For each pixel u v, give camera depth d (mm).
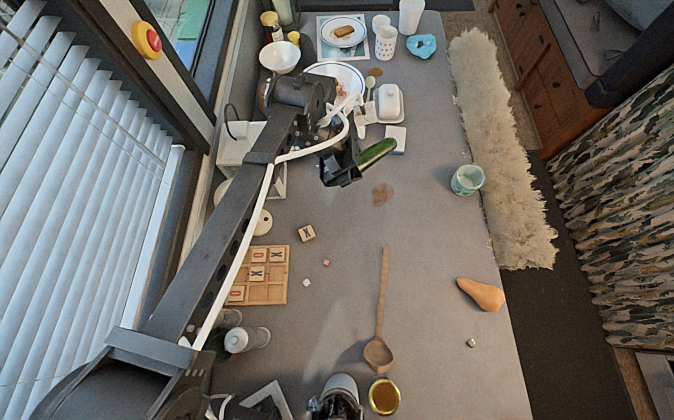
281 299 749
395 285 771
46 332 341
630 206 1276
